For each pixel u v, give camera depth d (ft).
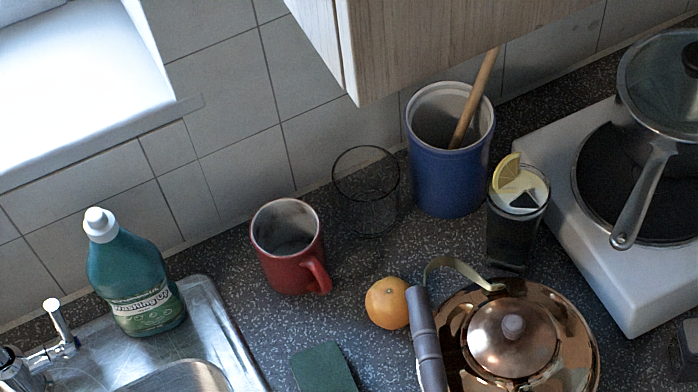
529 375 3.064
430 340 3.052
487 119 3.523
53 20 3.276
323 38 1.973
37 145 3.023
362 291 3.656
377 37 1.843
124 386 3.475
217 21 2.932
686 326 3.297
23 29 3.258
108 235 2.989
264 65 3.190
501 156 3.952
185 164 3.384
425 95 3.563
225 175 3.548
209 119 3.262
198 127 3.266
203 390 3.718
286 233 3.675
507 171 3.341
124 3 3.227
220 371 3.503
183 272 3.704
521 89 4.101
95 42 3.227
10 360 3.223
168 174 3.380
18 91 3.129
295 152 3.653
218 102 3.219
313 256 3.415
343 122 3.657
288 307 3.627
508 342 3.073
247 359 3.511
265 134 3.477
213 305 3.621
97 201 3.304
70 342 3.323
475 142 3.769
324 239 3.769
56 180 3.122
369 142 3.849
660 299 3.382
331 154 3.782
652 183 3.273
